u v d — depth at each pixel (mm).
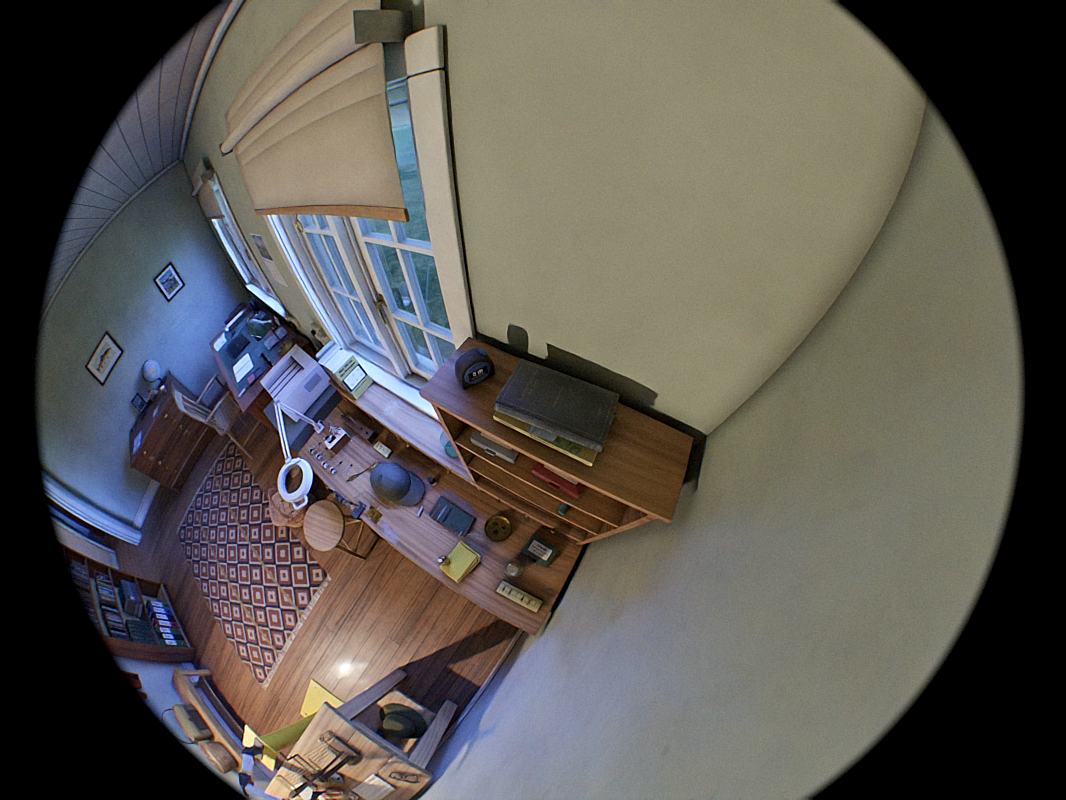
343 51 138
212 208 894
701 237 262
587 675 357
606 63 156
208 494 1595
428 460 1283
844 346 176
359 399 1243
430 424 1186
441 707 1006
